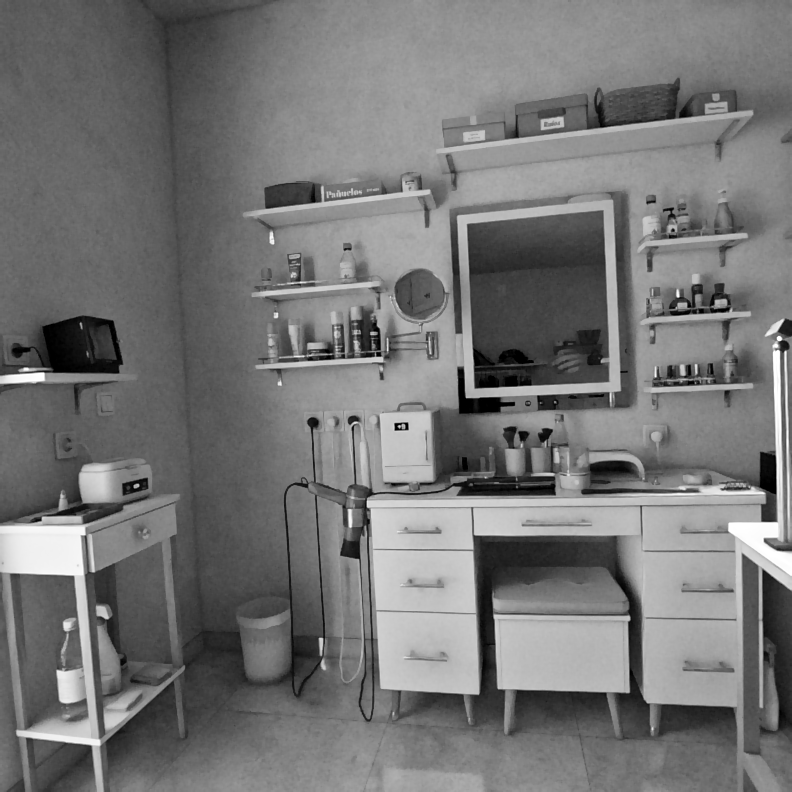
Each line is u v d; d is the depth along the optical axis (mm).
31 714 1540
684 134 1856
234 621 2393
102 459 1874
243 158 2288
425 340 2173
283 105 2243
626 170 1998
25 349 1528
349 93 2187
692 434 1996
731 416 1967
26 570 1420
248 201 2292
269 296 2163
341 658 2282
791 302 1911
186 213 2350
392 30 2142
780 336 1060
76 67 1814
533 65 2045
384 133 2167
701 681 1596
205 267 2344
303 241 2253
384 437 1925
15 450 1537
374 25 2155
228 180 2305
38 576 1592
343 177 2208
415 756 1649
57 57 1733
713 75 1926
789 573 1003
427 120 2132
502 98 2073
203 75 2307
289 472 2310
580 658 1662
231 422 2352
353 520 1824
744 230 1930
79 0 1833
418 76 2130
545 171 2054
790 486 1085
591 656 1656
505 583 1803
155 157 2233
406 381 2195
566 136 1846
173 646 1767
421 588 1749
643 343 2015
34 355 1614
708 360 1974
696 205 1958
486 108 2086
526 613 1684
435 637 1748
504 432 2015
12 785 1465
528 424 2109
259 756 1681
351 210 2104
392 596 1769
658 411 2015
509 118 2071
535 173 2062
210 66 2299
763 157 1907
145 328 2132
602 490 1686
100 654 1618
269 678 2095
